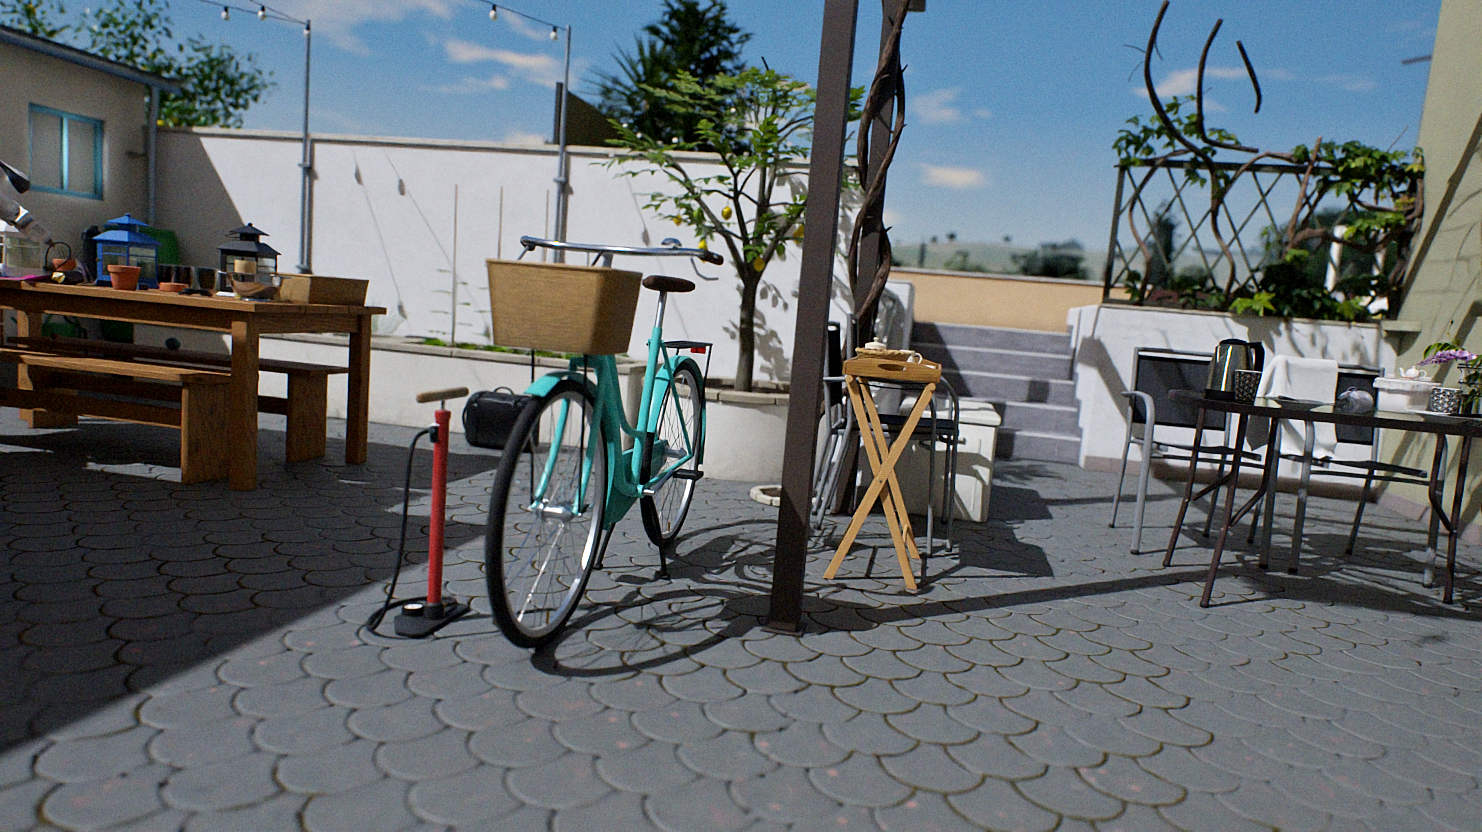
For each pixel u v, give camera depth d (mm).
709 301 5777
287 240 6382
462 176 6054
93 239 4060
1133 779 1853
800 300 2424
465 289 6128
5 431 4365
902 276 8534
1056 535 4035
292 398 4158
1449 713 2352
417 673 2067
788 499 2484
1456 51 5354
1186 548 3994
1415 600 3445
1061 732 2043
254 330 3555
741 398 4600
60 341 4437
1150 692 2320
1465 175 5115
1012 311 8353
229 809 1492
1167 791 1816
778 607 2520
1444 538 4739
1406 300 5613
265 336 5630
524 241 2493
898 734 1965
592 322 2081
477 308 6123
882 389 5248
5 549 2674
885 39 3854
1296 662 2640
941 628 2671
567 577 2854
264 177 6372
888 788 1735
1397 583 3687
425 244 6159
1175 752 1992
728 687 2132
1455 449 4921
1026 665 2434
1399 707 2363
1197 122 5673
